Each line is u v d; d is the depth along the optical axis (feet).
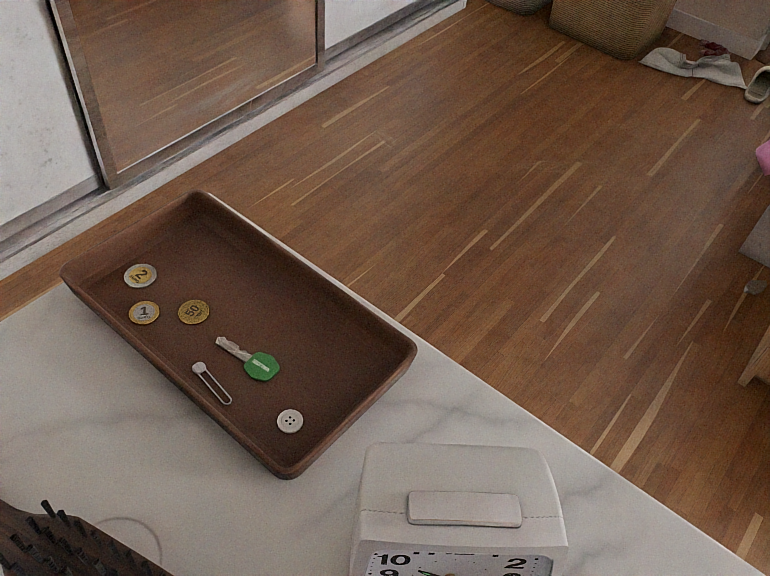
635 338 5.411
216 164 6.431
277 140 6.730
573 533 1.462
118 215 5.903
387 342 1.712
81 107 5.273
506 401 1.666
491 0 8.840
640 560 1.434
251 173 6.382
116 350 1.684
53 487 1.449
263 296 1.811
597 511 1.498
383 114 7.135
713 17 8.426
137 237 1.875
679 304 5.680
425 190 6.396
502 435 1.604
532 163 6.772
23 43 4.672
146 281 1.809
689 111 7.569
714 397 5.095
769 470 4.729
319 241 5.867
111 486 1.459
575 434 4.808
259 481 1.489
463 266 5.792
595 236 6.147
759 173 6.922
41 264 5.484
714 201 6.584
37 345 1.678
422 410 1.633
